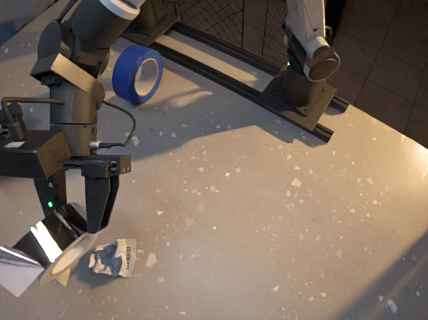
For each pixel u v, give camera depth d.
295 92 0.529
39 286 0.452
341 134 0.565
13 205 0.521
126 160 0.325
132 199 0.521
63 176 0.351
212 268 0.463
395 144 0.551
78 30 0.282
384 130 0.566
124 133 0.584
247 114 0.592
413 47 1.646
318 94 0.573
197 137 0.573
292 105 0.562
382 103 1.454
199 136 0.573
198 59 0.666
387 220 0.484
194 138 0.572
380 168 0.529
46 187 0.334
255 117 0.588
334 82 1.523
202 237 0.487
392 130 0.565
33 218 0.508
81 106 0.312
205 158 0.552
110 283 0.455
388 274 0.442
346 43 1.660
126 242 0.483
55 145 0.260
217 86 0.627
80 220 0.335
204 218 0.501
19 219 0.508
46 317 0.429
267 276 0.454
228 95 0.615
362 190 0.511
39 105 0.630
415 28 1.731
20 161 0.243
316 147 0.554
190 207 0.511
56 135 0.262
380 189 0.510
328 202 0.505
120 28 0.294
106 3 0.263
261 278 0.453
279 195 0.514
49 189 0.334
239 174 0.535
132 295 0.446
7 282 0.272
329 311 0.424
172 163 0.550
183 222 0.499
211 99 0.612
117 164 0.313
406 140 0.554
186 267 0.465
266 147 0.558
